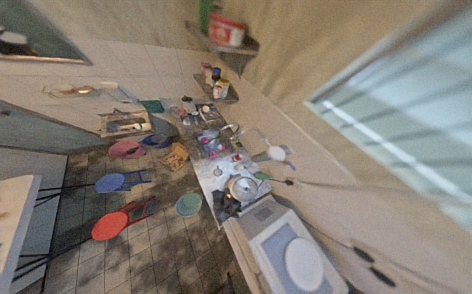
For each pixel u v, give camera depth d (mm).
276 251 461
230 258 1111
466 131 225
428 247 266
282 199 796
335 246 529
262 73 499
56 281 832
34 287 800
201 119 1120
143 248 1025
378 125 316
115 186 948
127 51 603
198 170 800
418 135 228
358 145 307
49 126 861
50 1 399
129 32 540
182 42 654
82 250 943
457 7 169
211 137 1198
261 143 739
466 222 219
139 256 991
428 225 255
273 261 440
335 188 392
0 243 512
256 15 414
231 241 634
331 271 463
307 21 296
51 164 1155
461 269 239
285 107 465
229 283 946
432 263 271
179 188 1387
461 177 241
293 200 681
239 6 463
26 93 625
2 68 507
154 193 1298
